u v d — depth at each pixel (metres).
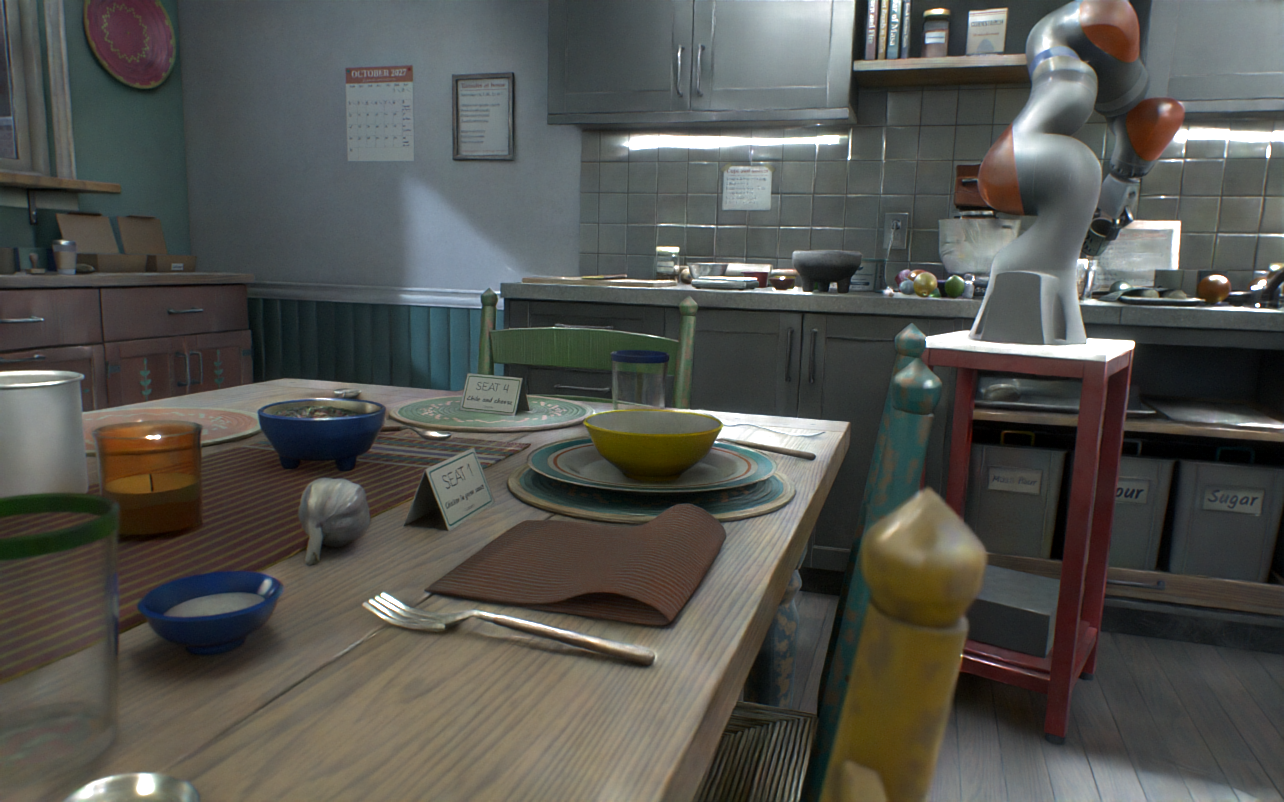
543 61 3.240
